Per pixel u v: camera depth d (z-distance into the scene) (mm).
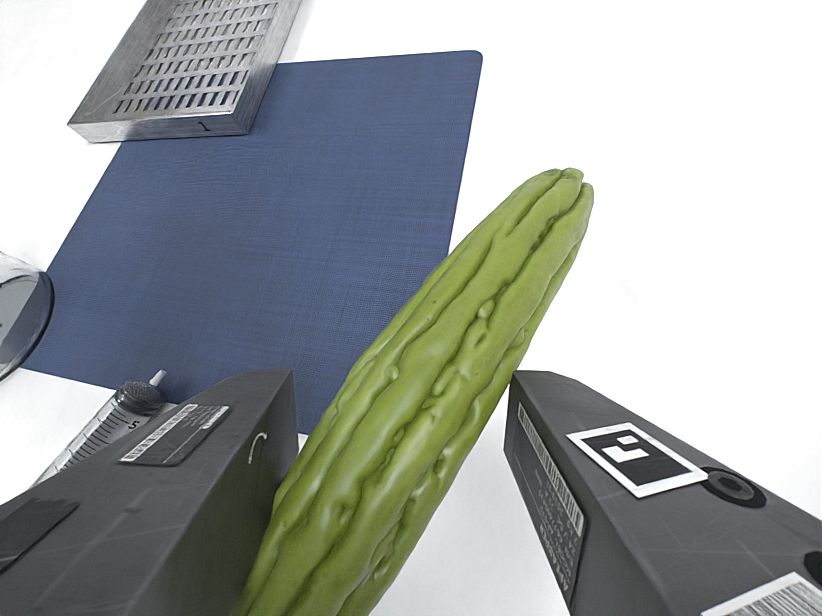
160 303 241
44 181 323
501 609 146
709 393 159
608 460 60
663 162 206
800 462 144
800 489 141
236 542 62
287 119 284
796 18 223
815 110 198
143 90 339
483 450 169
